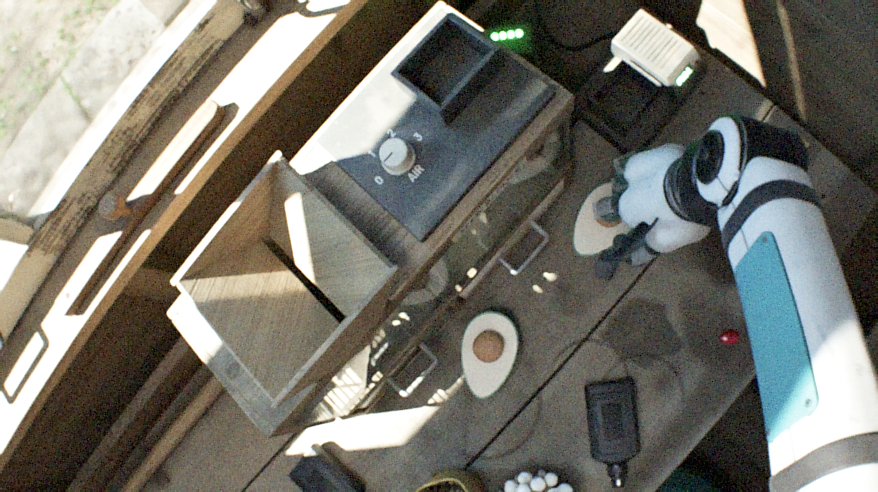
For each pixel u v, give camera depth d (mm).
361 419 779
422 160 520
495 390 717
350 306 544
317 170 555
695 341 699
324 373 514
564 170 689
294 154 827
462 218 515
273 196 552
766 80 799
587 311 738
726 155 373
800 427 255
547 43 813
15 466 750
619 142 736
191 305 562
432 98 528
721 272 706
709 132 394
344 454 776
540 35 818
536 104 505
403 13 784
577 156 775
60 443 819
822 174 693
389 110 536
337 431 783
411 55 503
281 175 526
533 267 763
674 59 702
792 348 277
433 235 518
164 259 728
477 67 487
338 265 526
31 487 820
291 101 739
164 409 841
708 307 703
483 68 489
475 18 768
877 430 228
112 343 775
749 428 1400
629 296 729
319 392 543
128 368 849
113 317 740
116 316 744
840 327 267
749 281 332
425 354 775
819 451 234
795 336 278
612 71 718
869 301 1037
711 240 716
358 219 536
